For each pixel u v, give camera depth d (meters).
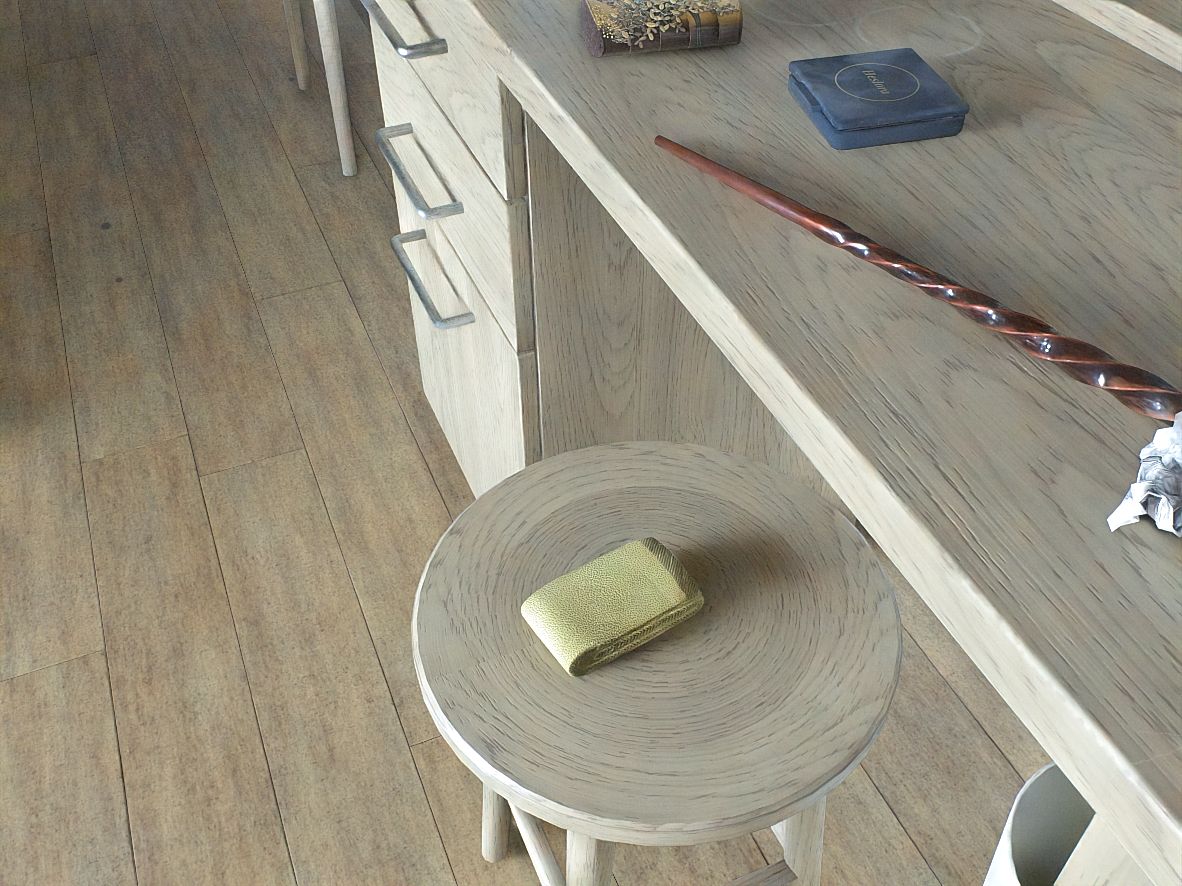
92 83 2.305
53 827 1.122
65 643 1.285
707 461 0.842
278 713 1.214
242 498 1.448
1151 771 0.320
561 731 0.677
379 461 1.493
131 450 1.515
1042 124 0.592
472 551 0.781
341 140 1.977
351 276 1.800
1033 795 0.895
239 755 1.178
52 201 1.977
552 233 0.910
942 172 0.558
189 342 1.683
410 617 1.305
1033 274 0.495
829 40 0.669
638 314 1.002
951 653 1.259
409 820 1.122
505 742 0.672
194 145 2.114
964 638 0.380
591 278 0.955
